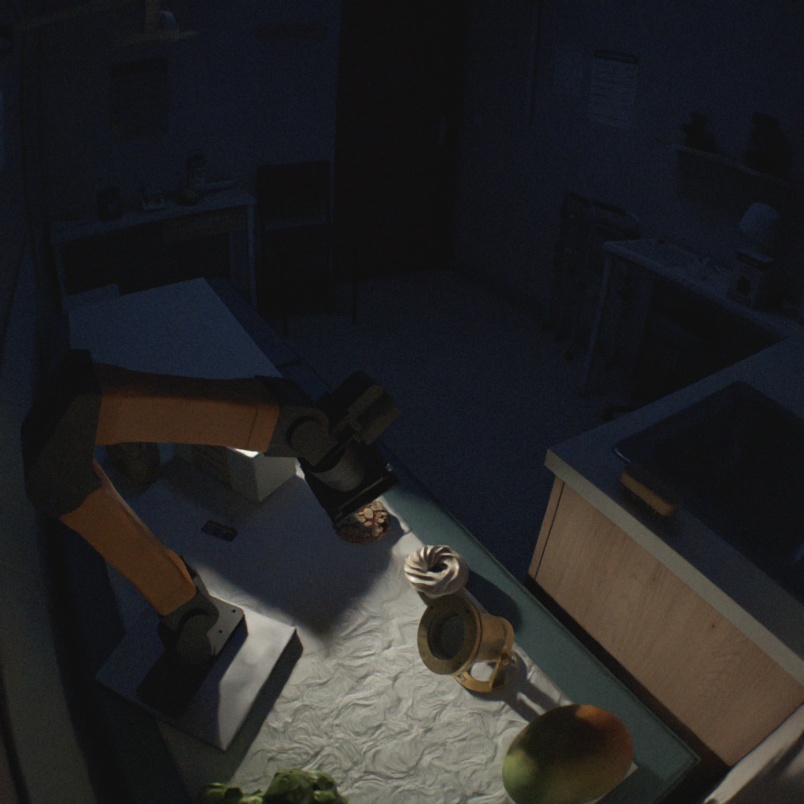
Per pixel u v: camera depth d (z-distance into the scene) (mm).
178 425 490
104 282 2758
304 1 2495
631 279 2740
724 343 2355
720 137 2020
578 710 551
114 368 463
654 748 591
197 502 947
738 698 570
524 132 3041
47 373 1287
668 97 2166
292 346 2933
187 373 1303
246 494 962
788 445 912
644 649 715
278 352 1412
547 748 510
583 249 2960
